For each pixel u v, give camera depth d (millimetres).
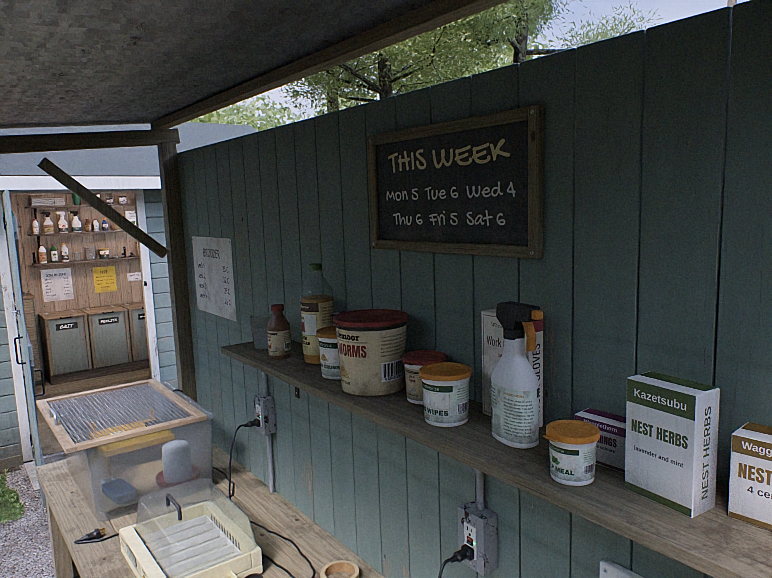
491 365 1142
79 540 1820
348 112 1505
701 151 839
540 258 1070
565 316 1051
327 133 1592
